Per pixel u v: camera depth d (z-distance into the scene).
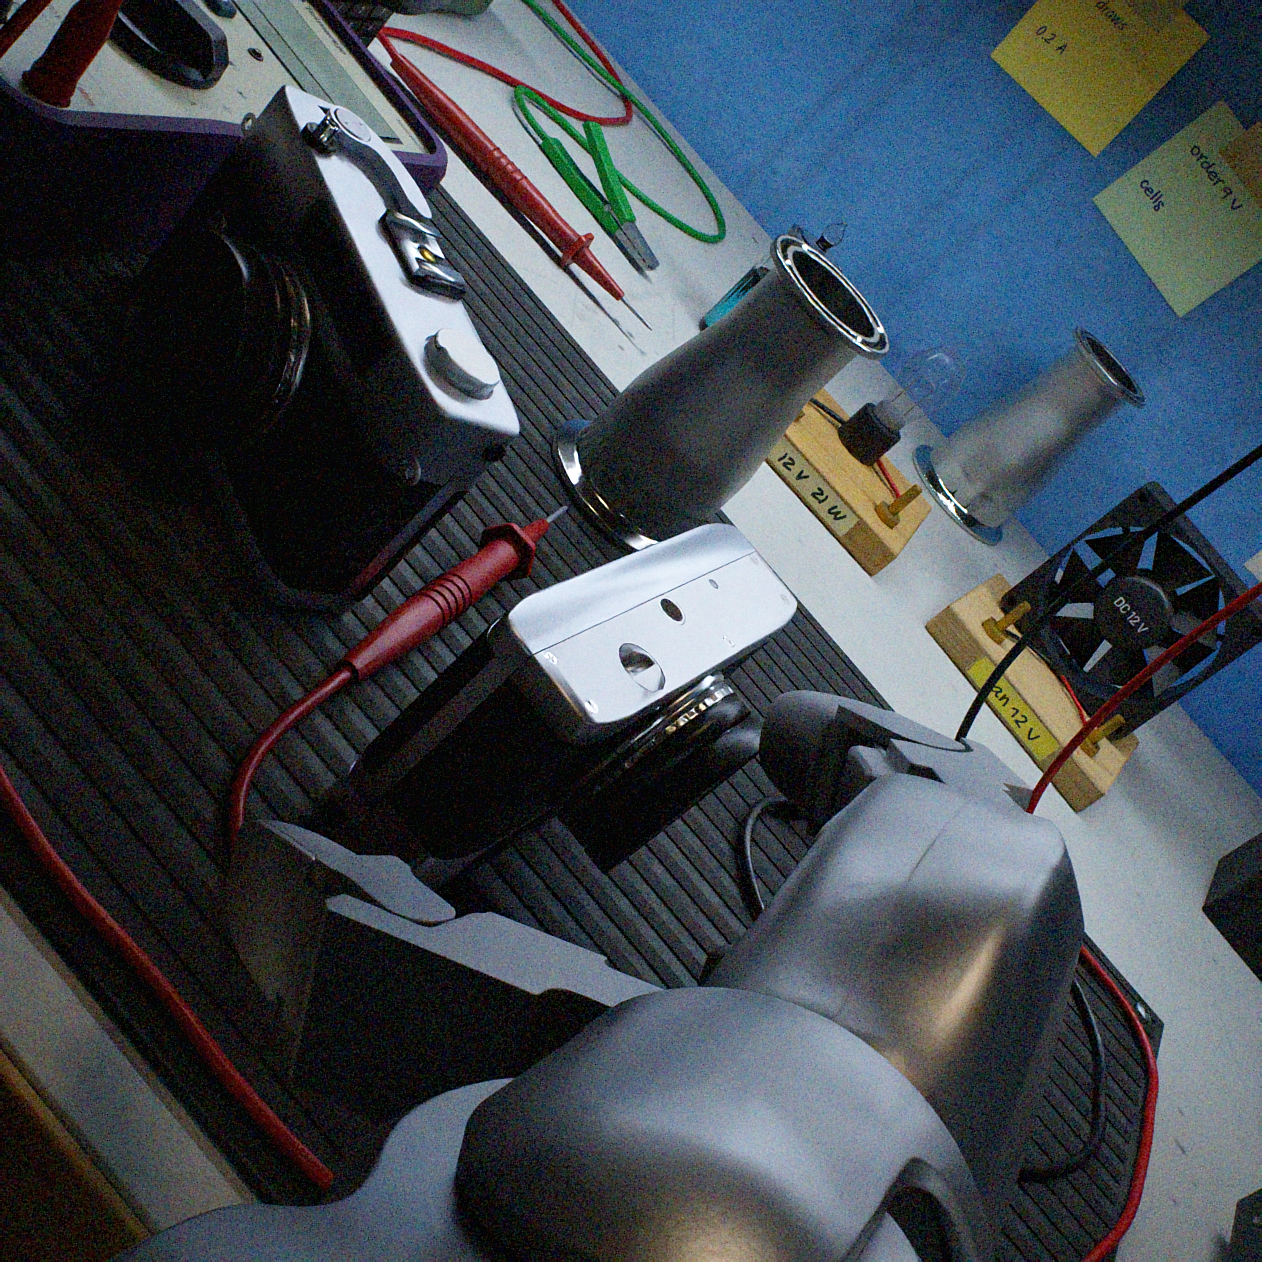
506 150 0.690
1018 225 0.839
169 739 0.334
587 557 0.507
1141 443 0.844
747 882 0.449
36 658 0.323
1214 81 0.785
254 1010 0.306
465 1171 0.139
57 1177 0.267
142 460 0.386
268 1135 0.288
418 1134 0.149
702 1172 0.136
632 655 0.332
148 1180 0.271
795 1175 0.142
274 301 0.368
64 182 0.386
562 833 0.409
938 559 0.745
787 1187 0.139
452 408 0.354
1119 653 0.696
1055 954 0.216
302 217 0.383
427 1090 0.216
